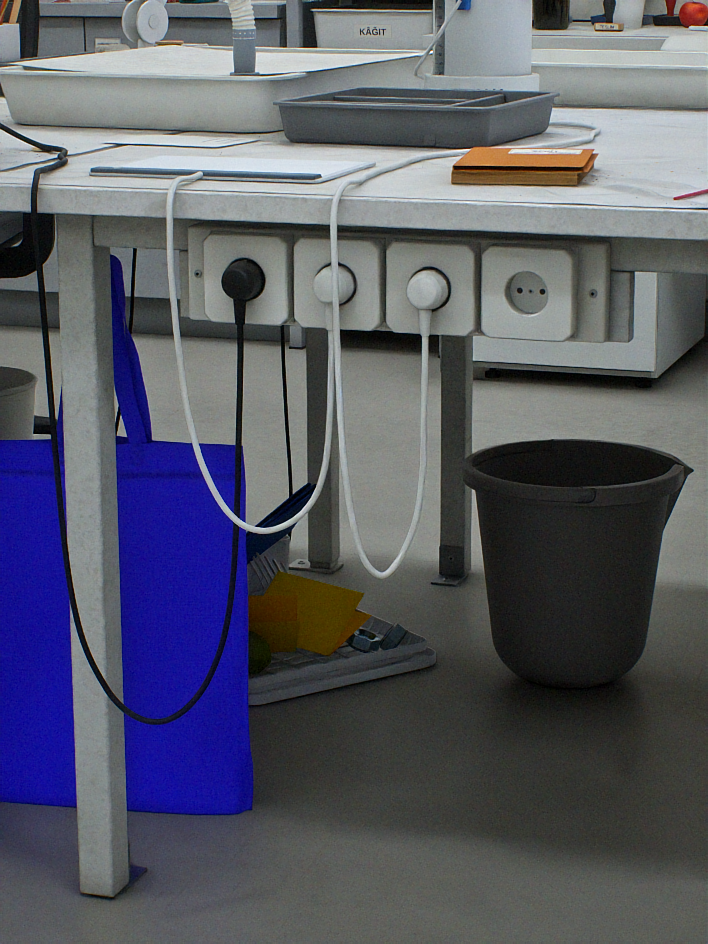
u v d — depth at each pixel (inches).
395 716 114.95
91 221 86.86
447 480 137.71
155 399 190.93
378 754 109.74
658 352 192.40
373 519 152.55
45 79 107.00
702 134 102.55
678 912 92.14
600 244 79.57
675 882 95.00
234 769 102.27
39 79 107.14
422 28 202.96
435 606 133.24
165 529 100.17
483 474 115.62
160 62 115.57
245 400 190.34
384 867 96.68
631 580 115.76
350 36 205.45
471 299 80.69
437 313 81.23
